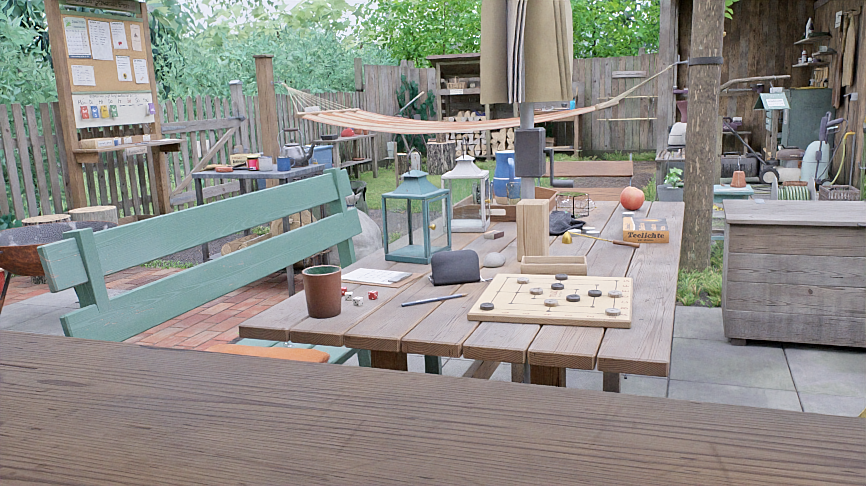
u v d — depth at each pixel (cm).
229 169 426.8
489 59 182.5
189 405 33.3
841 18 755.3
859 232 292.4
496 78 185.6
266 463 27.8
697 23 402.3
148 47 609.0
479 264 178.4
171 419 31.9
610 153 1122.5
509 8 182.4
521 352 119.7
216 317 392.0
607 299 139.6
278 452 28.6
